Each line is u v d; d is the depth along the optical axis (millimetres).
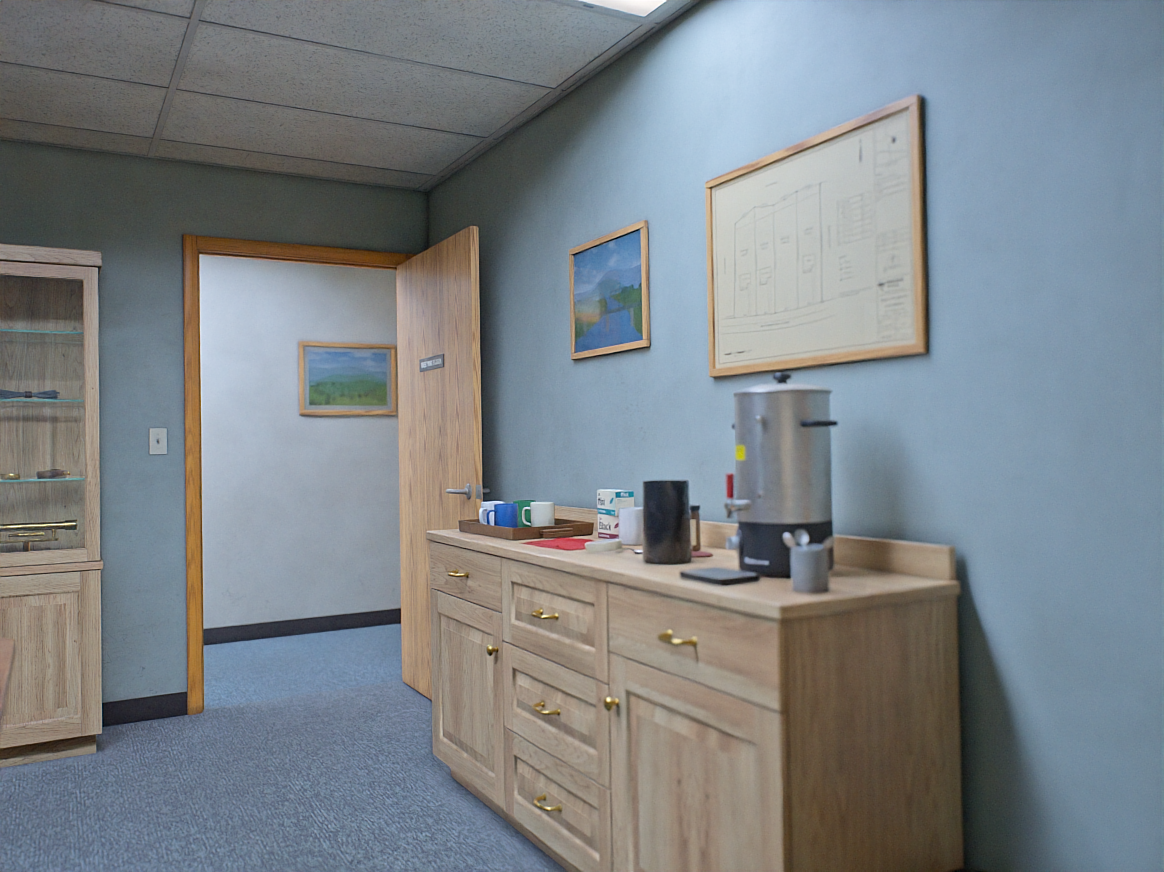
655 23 2875
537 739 2565
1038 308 1799
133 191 4063
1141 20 1625
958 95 1954
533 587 2583
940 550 1951
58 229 3920
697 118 2746
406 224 4665
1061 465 1760
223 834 2829
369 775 3315
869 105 2167
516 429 3837
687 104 2788
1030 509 1817
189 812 3005
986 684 1905
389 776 3302
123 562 4010
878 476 2151
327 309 5978
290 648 5451
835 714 1768
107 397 3995
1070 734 1748
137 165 4073
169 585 4096
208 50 3021
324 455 5947
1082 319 1722
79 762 3510
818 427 2019
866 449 2183
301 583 5858
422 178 4502
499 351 3978
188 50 3009
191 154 4076
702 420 2735
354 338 6059
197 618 4140
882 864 1818
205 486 5597
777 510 2003
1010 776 1859
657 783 2055
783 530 1999
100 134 3801
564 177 3462
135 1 2683
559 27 2899
